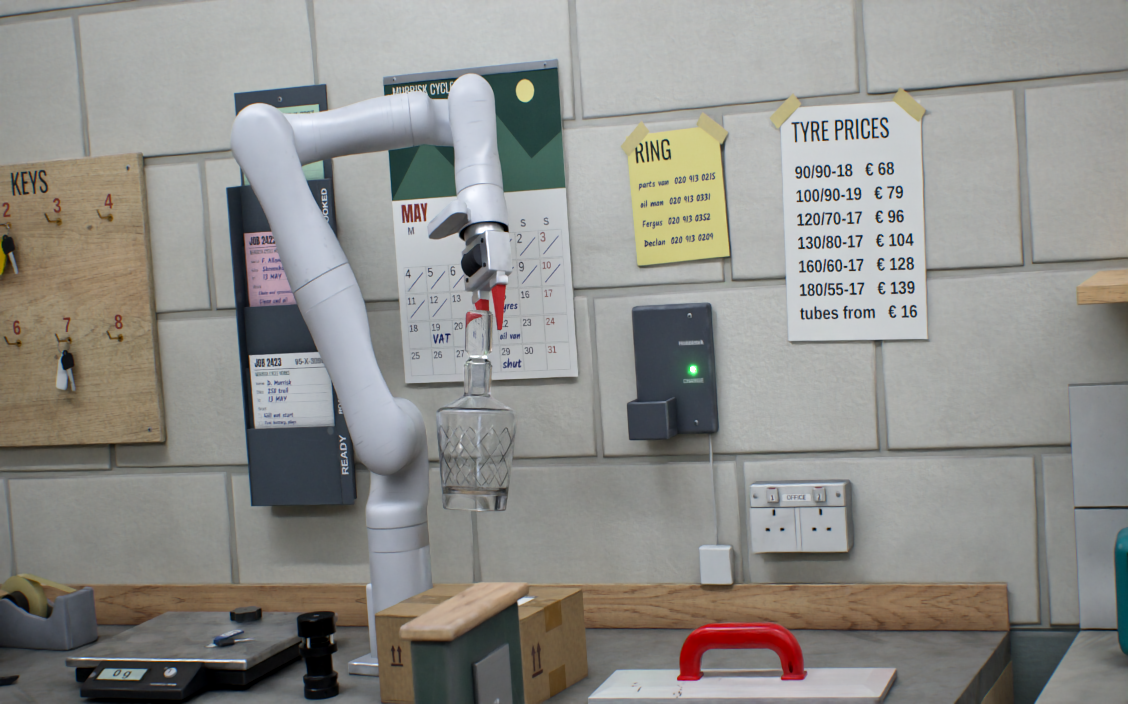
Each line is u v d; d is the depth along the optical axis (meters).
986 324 3.146
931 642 3.140
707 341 3.284
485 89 3.227
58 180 3.701
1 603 3.650
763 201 3.254
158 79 3.630
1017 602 3.170
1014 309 3.128
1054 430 3.124
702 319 3.283
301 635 3.134
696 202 3.290
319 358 3.515
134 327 3.673
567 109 3.358
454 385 3.480
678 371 3.306
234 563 3.674
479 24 3.400
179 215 3.642
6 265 3.759
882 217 3.184
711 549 3.317
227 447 3.653
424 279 3.473
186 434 3.681
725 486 3.324
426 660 1.357
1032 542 3.153
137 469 3.729
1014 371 3.137
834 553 3.268
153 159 3.654
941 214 3.154
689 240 3.300
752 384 3.290
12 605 3.640
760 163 3.249
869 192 3.187
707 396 3.293
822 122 3.203
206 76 3.595
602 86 3.334
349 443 3.501
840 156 3.198
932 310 3.173
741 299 3.282
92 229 3.685
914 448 3.206
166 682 3.195
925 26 3.135
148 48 3.631
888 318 3.196
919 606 3.209
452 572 3.516
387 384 3.525
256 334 3.569
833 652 3.135
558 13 3.348
